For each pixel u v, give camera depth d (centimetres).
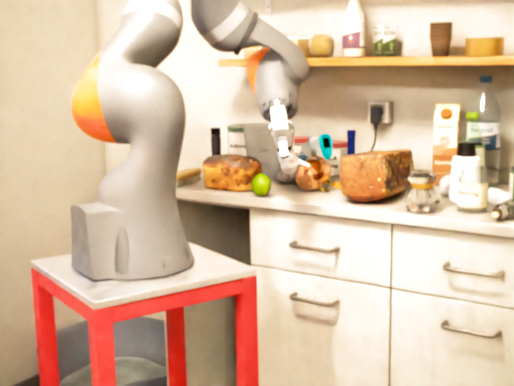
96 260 159.4
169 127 158.7
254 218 212.3
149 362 301.0
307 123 256.9
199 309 253.7
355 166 195.0
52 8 283.4
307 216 202.4
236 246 268.0
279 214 207.3
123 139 161.5
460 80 225.2
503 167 222.6
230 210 262.9
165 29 168.0
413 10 229.5
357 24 225.8
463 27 222.0
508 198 190.3
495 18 216.5
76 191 301.9
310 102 254.8
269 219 209.5
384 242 191.0
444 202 197.7
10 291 279.9
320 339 206.9
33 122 281.2
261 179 207.3
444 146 218.6
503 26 215.6
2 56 267.3
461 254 180.2
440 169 220.3
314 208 198.6
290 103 191.8
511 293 175.1
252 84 197.5
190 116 284.5
